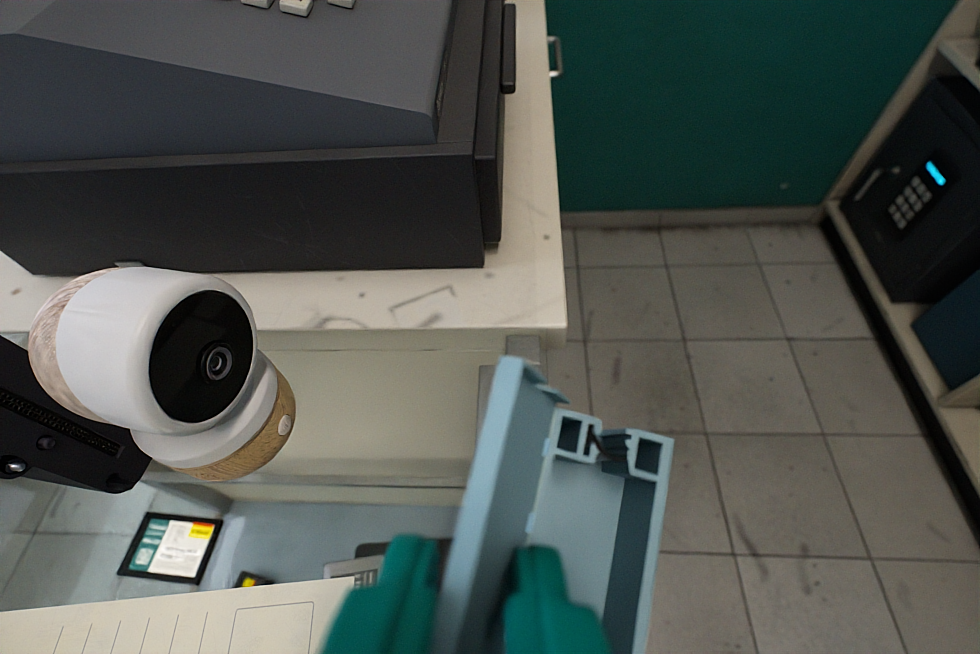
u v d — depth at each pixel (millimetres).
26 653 243
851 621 997
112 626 246
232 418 247
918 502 1115
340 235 340
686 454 1220
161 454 242
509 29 398
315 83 264
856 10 1099
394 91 274
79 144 295
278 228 336
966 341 1099
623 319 1468
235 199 315
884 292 1321
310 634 238
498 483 109
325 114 271
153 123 281
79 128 286
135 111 275
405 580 90
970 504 1092
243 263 370
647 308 1484
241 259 367
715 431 1248
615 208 1627
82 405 192
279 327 350
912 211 1216
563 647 75
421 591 88
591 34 1165
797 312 1433
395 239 341
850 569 1050
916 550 1060
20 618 252
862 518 1105
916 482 1140
